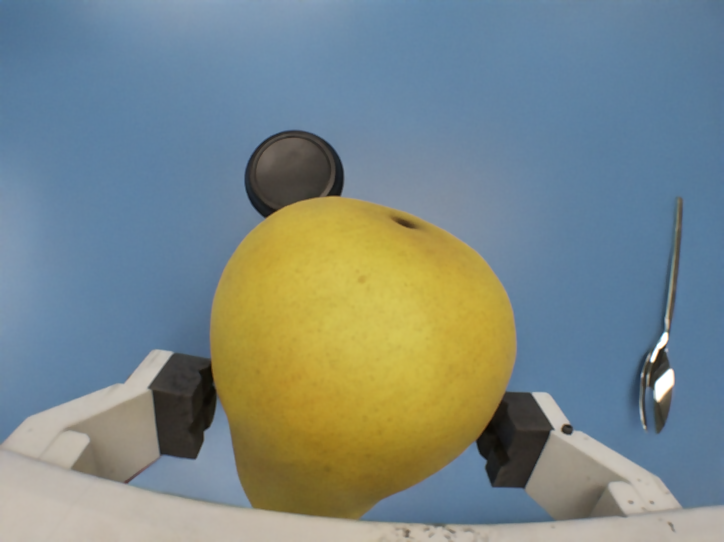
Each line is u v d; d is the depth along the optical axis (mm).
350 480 68
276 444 67
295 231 71
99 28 367
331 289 62
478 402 67
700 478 365
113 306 342
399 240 71
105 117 358
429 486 346
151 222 352
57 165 350
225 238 355
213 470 334
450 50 390
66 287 340
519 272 371
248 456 80
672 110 406
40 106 354
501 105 387
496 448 89
